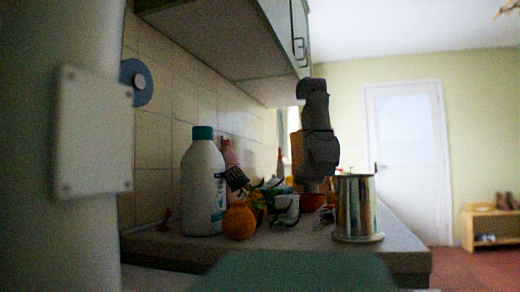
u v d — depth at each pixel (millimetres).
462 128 2953
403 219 3096
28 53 208
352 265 209
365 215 465
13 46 206
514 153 2751
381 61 3285
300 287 186
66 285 209
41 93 211
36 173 205
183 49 845
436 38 2748
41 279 198
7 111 202
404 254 394
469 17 2272
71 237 218
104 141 248
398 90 3206
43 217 204
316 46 3005
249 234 527
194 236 562
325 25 2533
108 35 265
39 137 208
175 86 797
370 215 467
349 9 2250
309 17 2386
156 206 684
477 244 2557
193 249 501
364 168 3269
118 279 269
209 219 558
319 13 2319
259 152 1564
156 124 704
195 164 562
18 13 209
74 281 214
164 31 727
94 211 240
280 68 1064
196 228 552
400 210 3114
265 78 1180
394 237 482
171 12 637
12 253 192
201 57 925
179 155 800
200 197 556
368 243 452
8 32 209
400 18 2373
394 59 3238
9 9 212
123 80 410
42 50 213
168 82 763
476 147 2892
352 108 3359
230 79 1174
